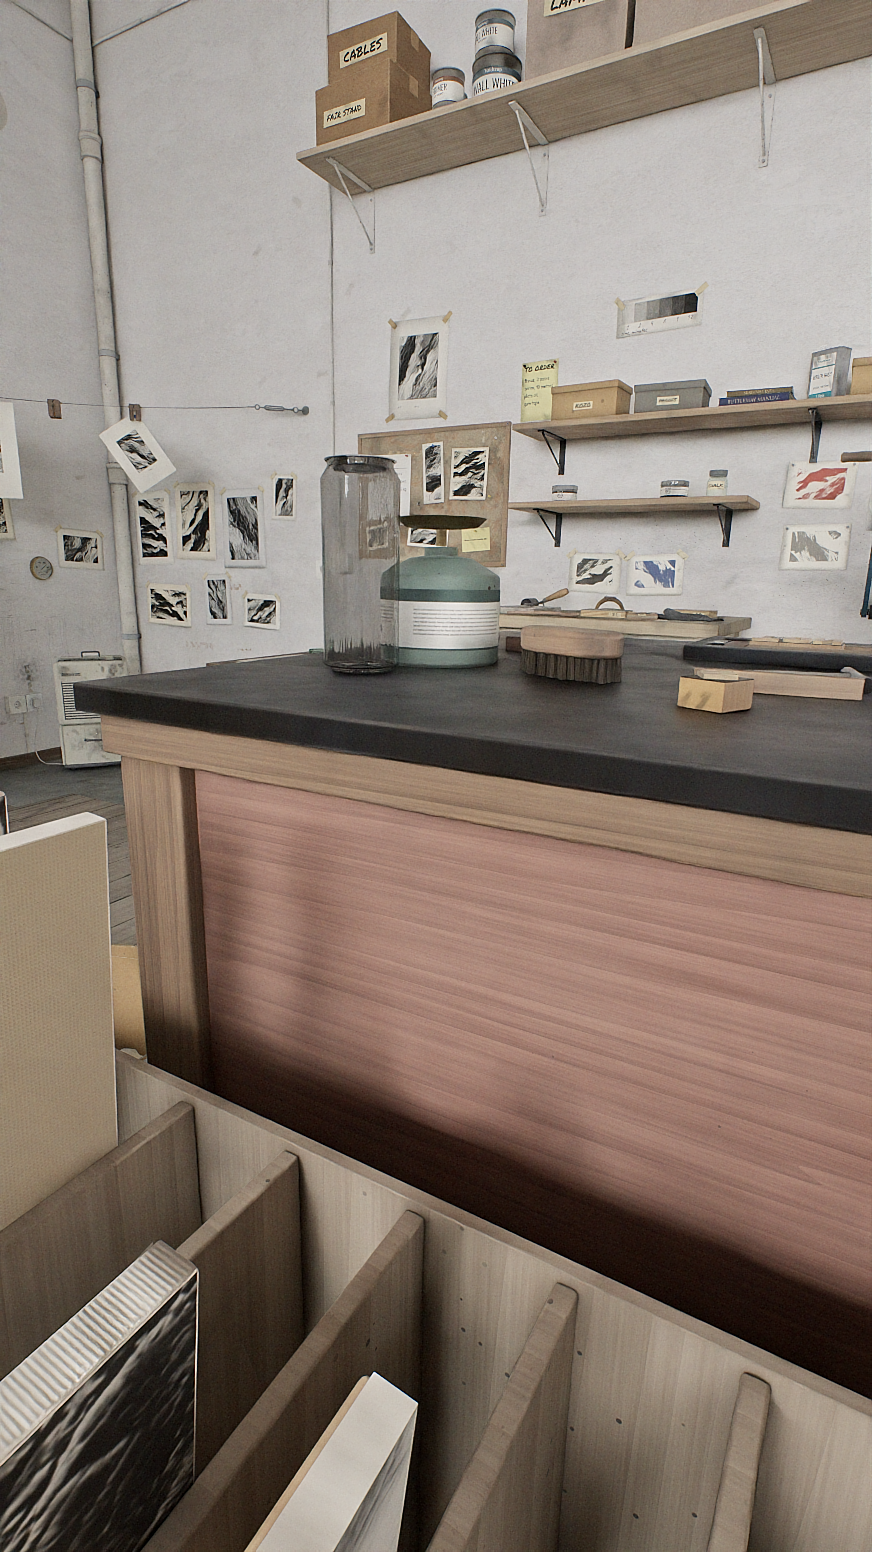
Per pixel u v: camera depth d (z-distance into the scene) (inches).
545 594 123.00
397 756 17.30
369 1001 21.23
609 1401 14.59
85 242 150.97
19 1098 15.12
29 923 14.43
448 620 27.19
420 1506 18.08
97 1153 17.28
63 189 145.79
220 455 149.87
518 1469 12.35
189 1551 10.63
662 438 109.52
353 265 127.56
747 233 99.31
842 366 93.19
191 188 140.24
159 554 163.35
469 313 119.57
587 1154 18.70
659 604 114.54
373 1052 21.56
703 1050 16.64
